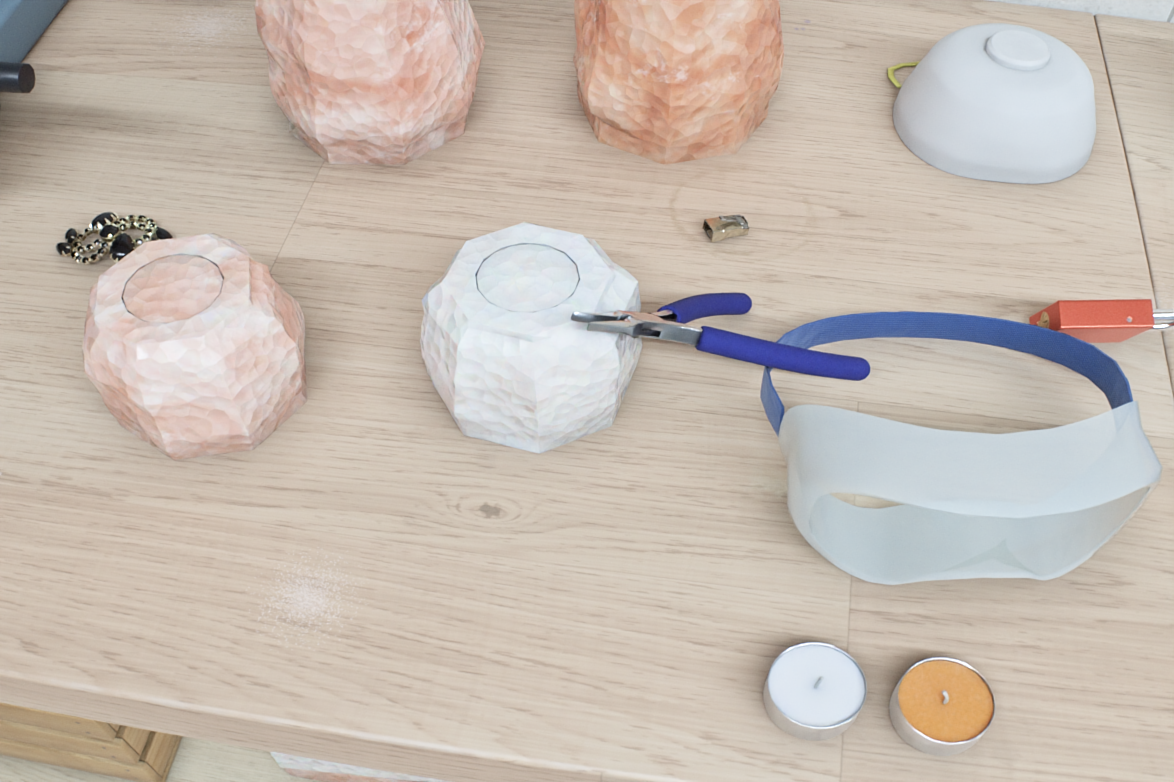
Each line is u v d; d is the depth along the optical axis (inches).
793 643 18.96
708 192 25.84
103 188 25.94
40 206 25.57
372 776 43.83
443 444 21.47
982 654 18.82
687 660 18.77
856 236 25.00
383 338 23.09
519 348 19.51
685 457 21.31
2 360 22.70
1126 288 24.10
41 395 22.14
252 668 18.61
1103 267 24.49
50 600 19.33
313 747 18.76
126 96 28.10
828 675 18.05
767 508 20.62
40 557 19.86
